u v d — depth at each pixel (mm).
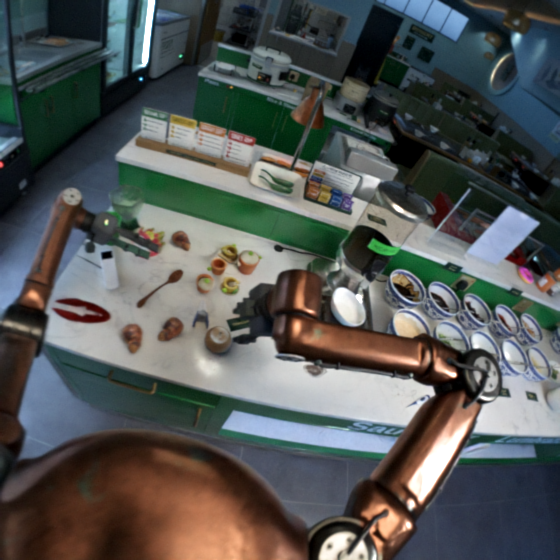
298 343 450
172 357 856
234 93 2517
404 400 994
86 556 216
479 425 1010
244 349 944
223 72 2503
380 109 2650
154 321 907
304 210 1150
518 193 3554
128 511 260
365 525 340
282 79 2500
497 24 7169
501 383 480
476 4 6572
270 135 2789
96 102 2660
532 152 6343
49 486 248
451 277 1335
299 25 8263
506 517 1546
